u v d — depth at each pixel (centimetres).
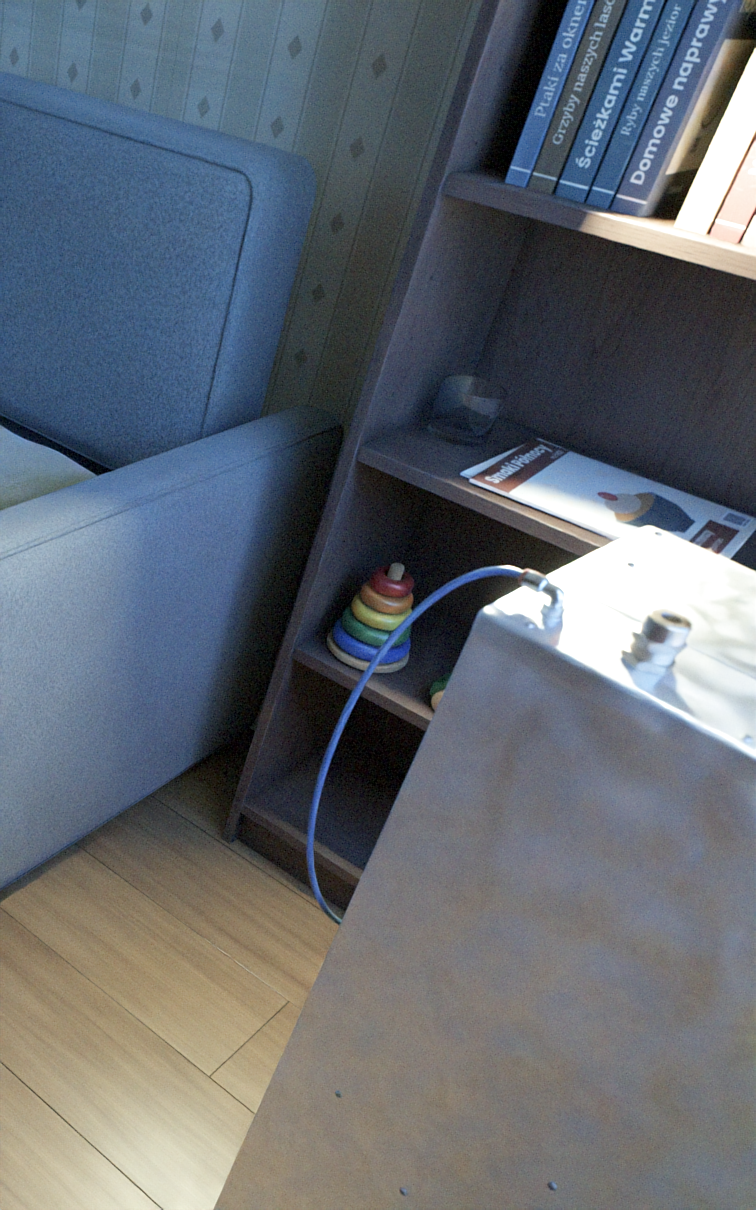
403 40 133.2
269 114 148.6
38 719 134.2
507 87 109.2
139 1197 124.8
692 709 58.1
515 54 106.9
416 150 137.5
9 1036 139.9
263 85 147.5
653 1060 66.6
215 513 138.8
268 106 148.2
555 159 105.5
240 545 148.0
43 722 135.4
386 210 143.2
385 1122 87.3
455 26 128.7
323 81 141.8
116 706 147.5
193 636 152.7
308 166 134.1
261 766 164.0
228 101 151.9
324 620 150.7
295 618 145.3
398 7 132.1
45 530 117.4
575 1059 70.9
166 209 136.7
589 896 65.7
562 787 64.3
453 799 70.6
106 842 170.2
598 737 61.5
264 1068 140.5
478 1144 80.4
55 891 160.7
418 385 131.8
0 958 149.7
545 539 118.3
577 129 103.6
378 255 146.4
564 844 65.7
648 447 131.4
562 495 122.2
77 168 143.2
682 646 59.5
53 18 165.5
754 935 58.9
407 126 137.0
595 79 100.7
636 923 64.0
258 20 144.3
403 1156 87.2
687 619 59.5
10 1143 128.2
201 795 181.6
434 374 133.5
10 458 142.6
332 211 148.2
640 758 60.1
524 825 67.3
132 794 166.5
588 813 63.7
